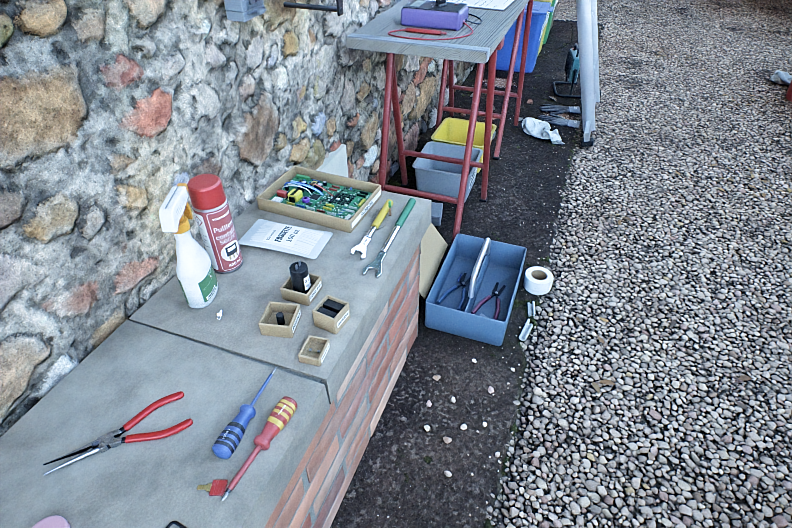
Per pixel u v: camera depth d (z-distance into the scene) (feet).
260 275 3.399
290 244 3.550
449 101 8.932
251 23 3.710
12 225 2.382
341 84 5.304
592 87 8.147
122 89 2.807
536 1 10.796
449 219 6.745
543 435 4.298
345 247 3.629
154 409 2.576
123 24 2.719
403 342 4.597
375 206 4.037
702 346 5.057
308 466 2.970
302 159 4.819
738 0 15.951
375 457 4.128
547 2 10.723
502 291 5.627
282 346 2.917
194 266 2.983
